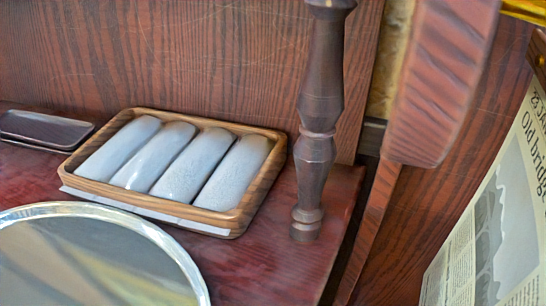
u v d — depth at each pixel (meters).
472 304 0.299
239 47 0.408
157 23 0.412
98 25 0.434
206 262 0.375
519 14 0.134
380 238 0.562
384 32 0.385
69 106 0.557
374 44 0.363
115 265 0.362
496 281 0.268
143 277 0.354
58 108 0.569
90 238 0.386
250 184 0.401
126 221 0.400
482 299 0.282
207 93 0.466
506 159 0.323
